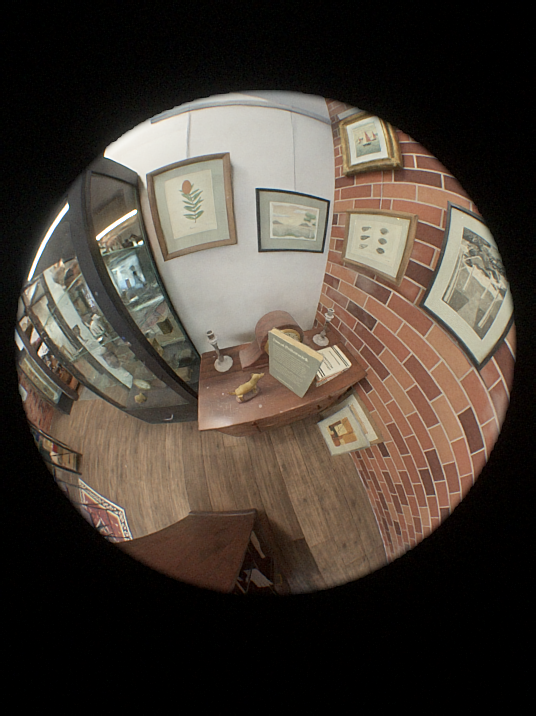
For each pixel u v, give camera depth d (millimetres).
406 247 232
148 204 249
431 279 188
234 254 606
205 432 1009
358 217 365
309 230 575
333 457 799
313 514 443
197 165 191
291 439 969
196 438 956
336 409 910
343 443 745
